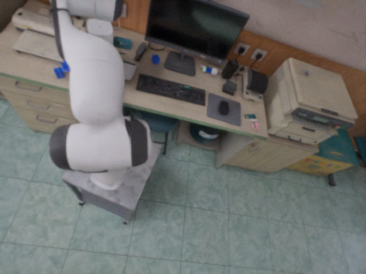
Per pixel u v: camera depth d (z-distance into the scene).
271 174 2.102
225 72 1.385
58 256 1.343
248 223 1.799
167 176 1.795
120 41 1.328
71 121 1.415
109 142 0.422
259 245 1.736
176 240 1.581
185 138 1.879
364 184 2.398
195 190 1.806
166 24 1.151
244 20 1.087
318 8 1.184
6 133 1.596
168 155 1.887
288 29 1.306
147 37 1.236
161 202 1.682
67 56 0.428
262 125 1.337
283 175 2.138
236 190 1.913
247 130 1.283
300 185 2.139
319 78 1.352
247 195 1.920
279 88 1.412
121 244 1.470
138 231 1.538
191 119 1.208
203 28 1.150
